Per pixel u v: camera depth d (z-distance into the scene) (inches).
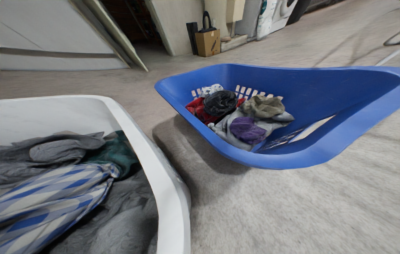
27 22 43.81
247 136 8.20
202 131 5.70
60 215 6.21
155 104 28.36
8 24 43.14
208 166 13.54
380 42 36.96
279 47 59.53
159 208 3.35
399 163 12.88
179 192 3.78
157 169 4.26
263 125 11.55
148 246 5.56
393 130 15.67
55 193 6.10
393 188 11.43
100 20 53.26
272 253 8.79
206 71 16.43
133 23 136.42
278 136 13.09
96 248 5.66
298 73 10.73
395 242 9.46
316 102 10.40
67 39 47.32
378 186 11.48
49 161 8.19
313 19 92.12
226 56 65.27
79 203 6.38
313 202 10.50
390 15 52.29
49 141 9.04
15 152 8.11
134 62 64.23
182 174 13.10
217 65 16.59
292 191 11.03
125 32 135.95
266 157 4.20
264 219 9.77
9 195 6.11
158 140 18.02
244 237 9.22
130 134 6.05
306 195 10.82
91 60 53.10
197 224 9.87
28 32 44.50
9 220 5.59
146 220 6.88
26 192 6.02
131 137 5.86
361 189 11.27
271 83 12.80
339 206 10.40
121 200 7.73
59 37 46.60
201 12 78.93
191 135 18.19
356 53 35.16
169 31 72.55
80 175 6.78
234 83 17.25
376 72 8.12
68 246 6.70
